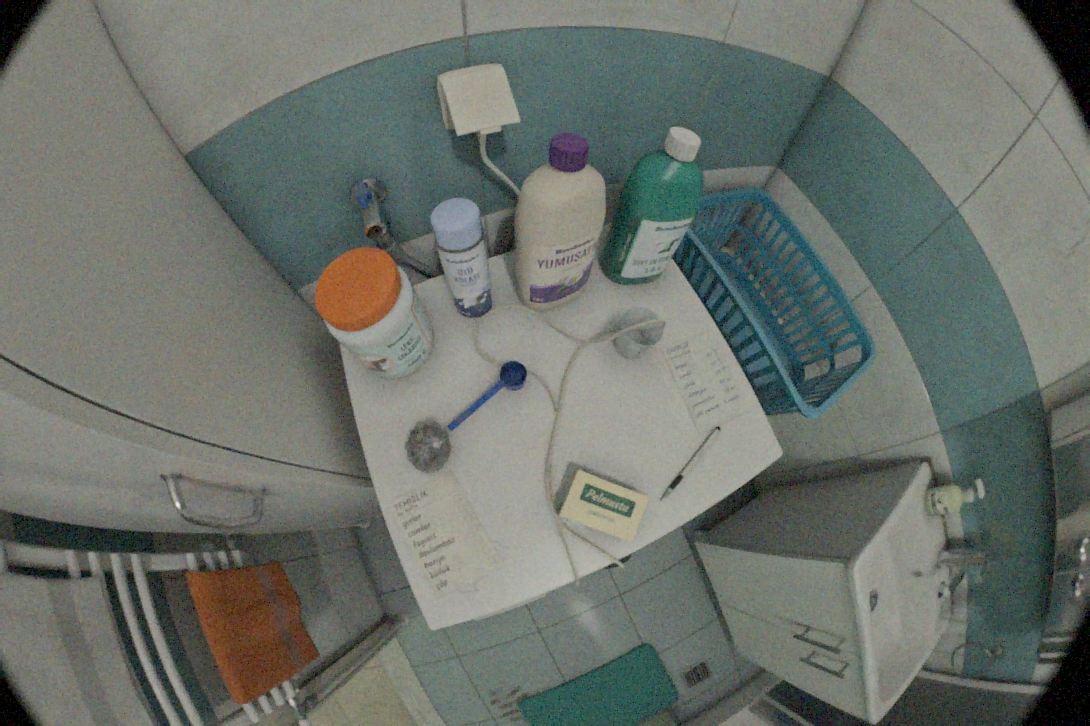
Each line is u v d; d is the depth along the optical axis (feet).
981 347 0.899
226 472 0.737
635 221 1.376
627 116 1.424
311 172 1.077
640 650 3.279
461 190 1.540
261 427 0.956
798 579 1.807
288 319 1.420
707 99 1.402
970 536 0.927
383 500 1.415
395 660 3.171
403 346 1.386
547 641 3.375
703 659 3.179
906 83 0.708
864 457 2.183
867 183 1.441
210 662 0.938
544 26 0.879
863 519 1.592
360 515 2.721
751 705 2.458
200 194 0.789
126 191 0.406
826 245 2.055
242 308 1.026
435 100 1.050
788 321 2.472
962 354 1.074
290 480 1.040
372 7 0.608
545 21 0.859
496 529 1.389
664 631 3.386
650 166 1.175
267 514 1.398
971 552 0.815
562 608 3.537
